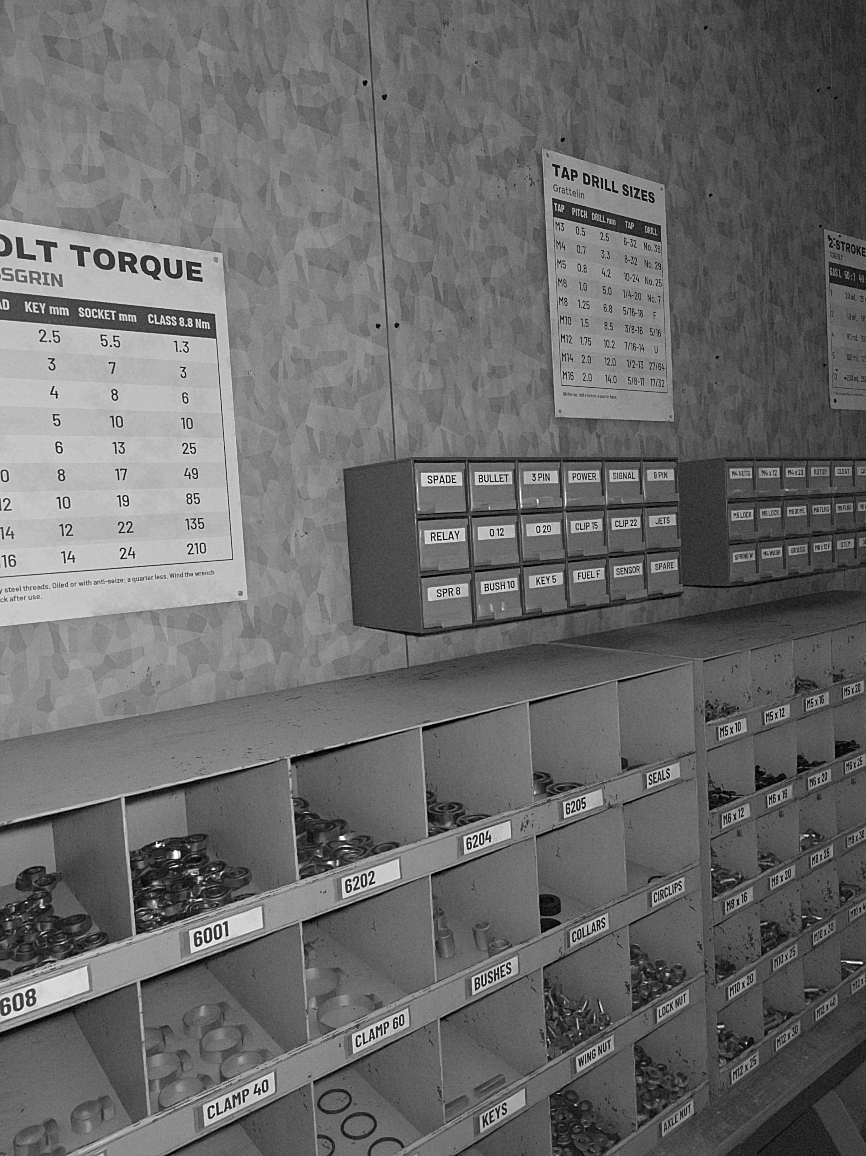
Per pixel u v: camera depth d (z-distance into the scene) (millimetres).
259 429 1041
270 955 814
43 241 882
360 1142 886
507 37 1272
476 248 1243
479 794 999
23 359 872
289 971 780
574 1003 1069
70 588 903
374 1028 800
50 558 891
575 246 1353
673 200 1513
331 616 1106
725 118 1602
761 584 1698
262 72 1036
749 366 1661
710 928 1126
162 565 962
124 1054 721
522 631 1310
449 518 1063
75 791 672
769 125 1689
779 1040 1220
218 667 1014
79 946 689
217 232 1005
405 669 1152
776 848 1280
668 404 1499
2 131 866
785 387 1739
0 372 860
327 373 1097
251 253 1031
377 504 1045
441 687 1010
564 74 1345
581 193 1359
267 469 1048
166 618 975
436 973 847
